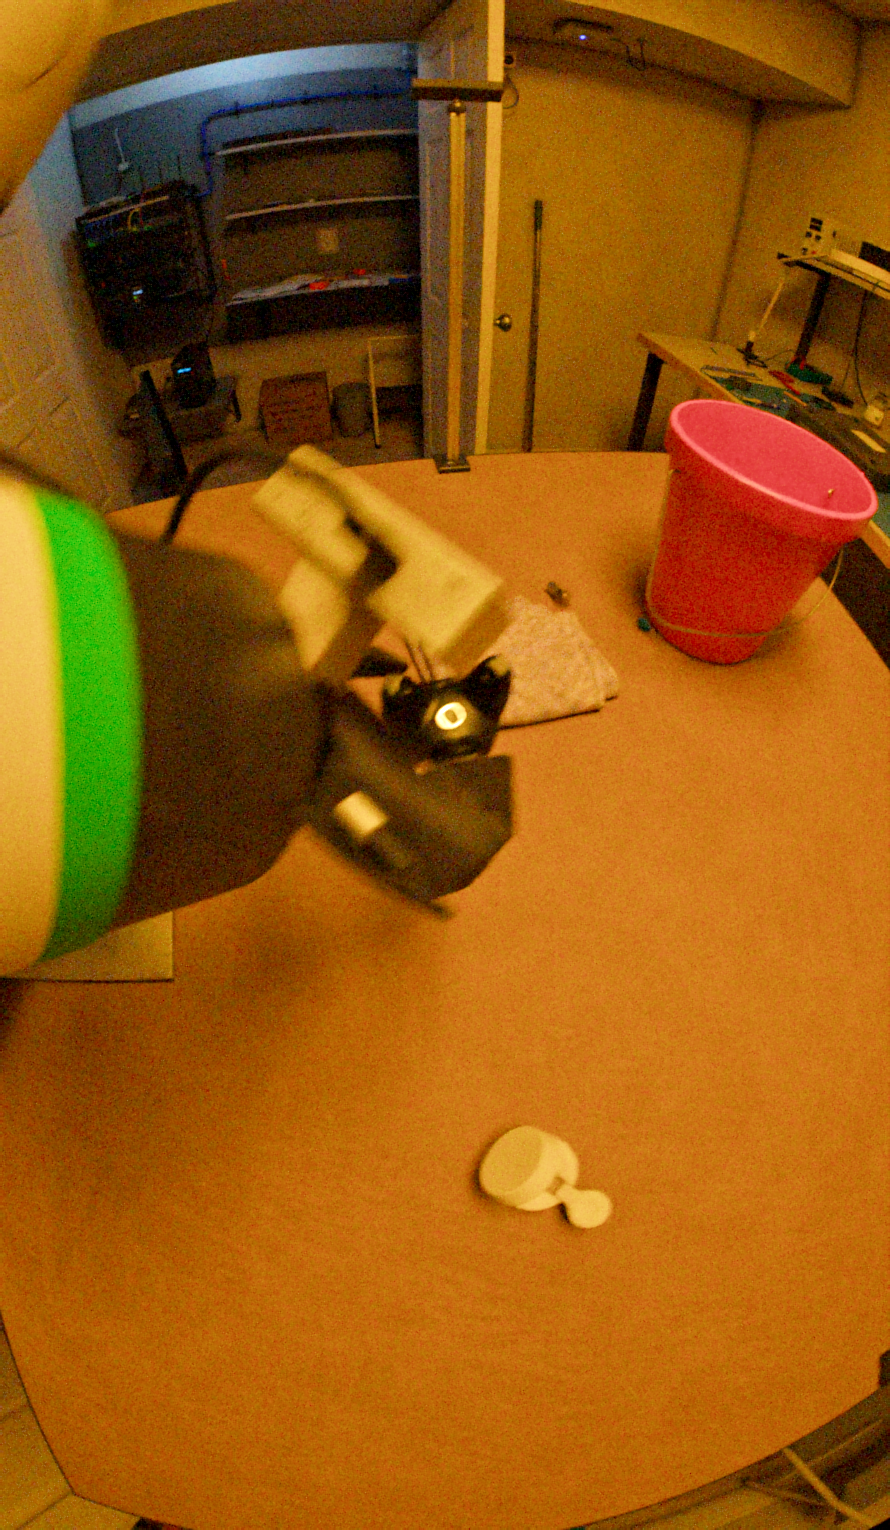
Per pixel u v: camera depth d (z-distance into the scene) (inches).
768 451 22.56
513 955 17.84
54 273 56.27
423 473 36.18
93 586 3.00
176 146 54.53
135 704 3.16
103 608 3.01
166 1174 12.81
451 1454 6.12
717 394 42.56
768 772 21.87
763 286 55.87
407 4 22.61
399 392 97.16
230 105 50.25
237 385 100.81
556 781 21.92
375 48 45.17
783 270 50.51
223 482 95.88
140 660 3.24
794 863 19.26
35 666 2.49
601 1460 5.24
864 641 26.94
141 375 67.90
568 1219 12.25
